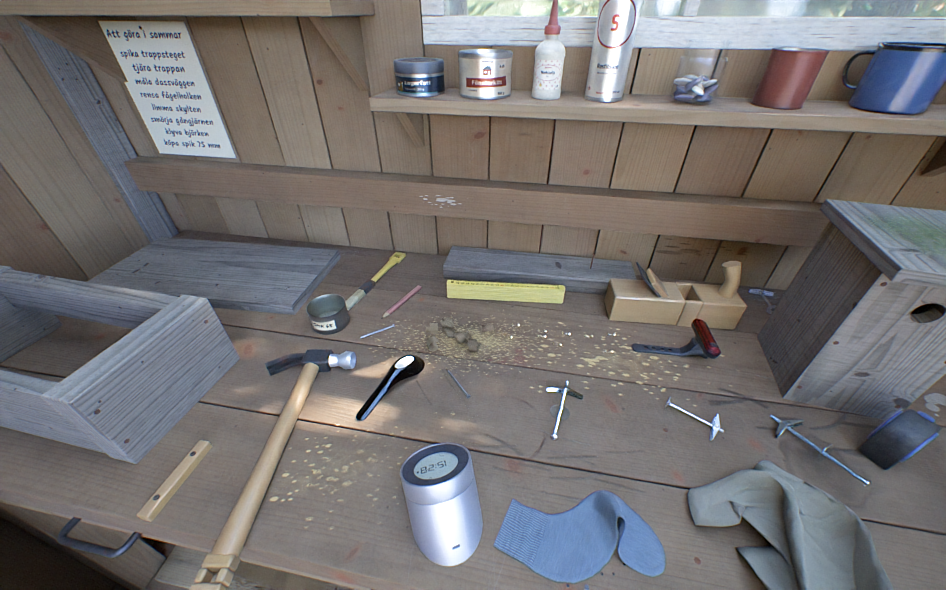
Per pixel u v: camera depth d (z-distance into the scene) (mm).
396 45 657
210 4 536
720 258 778
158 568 944
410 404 557
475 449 500
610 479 468
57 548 778
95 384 424
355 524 427
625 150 689
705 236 710
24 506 585
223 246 883
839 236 507
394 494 453
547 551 403
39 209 738
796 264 756
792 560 374
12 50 677
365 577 391
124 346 470
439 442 508
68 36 681
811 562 393
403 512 437
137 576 892
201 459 487
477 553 404
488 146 732
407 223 869
